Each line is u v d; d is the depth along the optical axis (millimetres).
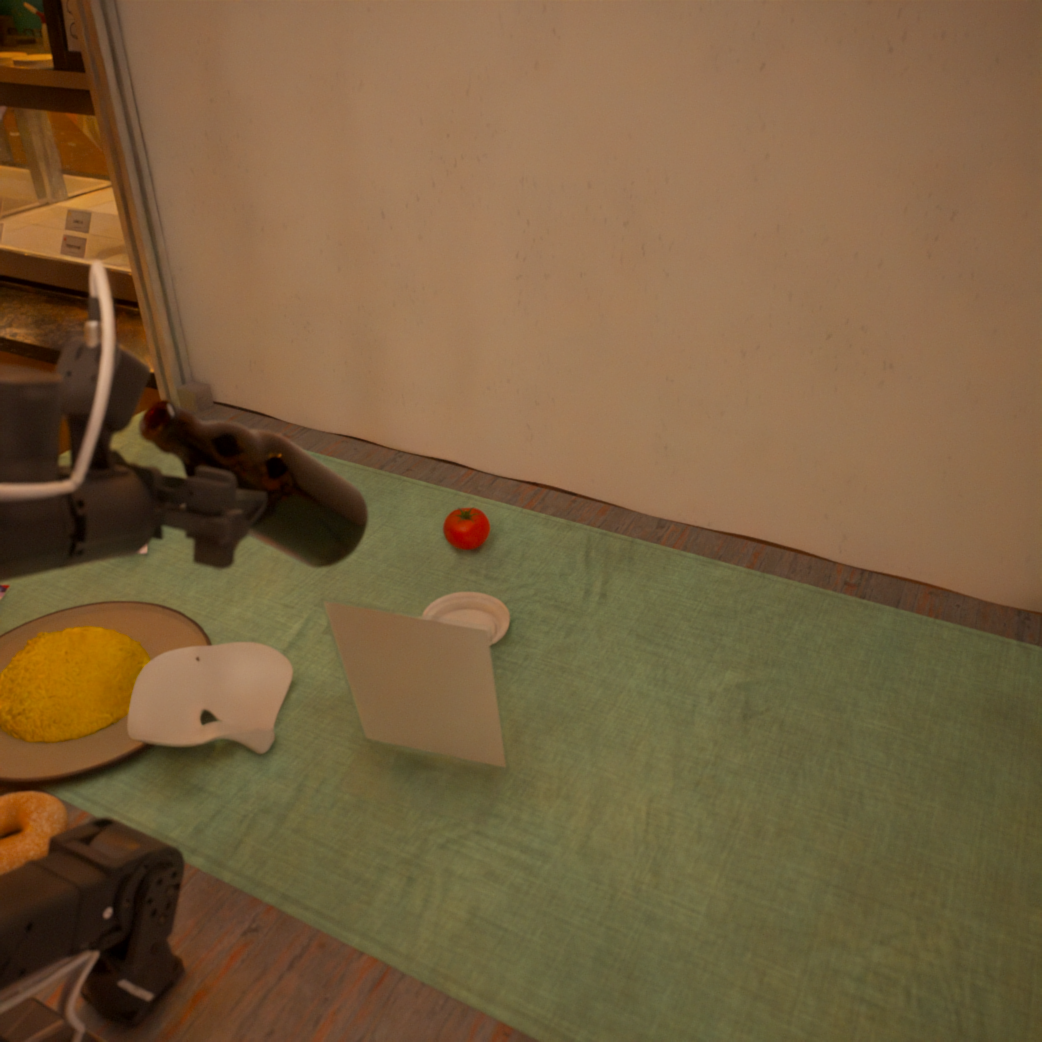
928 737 932
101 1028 695
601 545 1215
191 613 1102
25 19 4791
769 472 1175
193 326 1514
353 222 1273
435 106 1139
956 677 1005
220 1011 705
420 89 1138
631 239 1105
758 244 1043
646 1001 709
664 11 970
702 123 1005
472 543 1183
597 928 760
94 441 528
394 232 1251
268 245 1356
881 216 971
